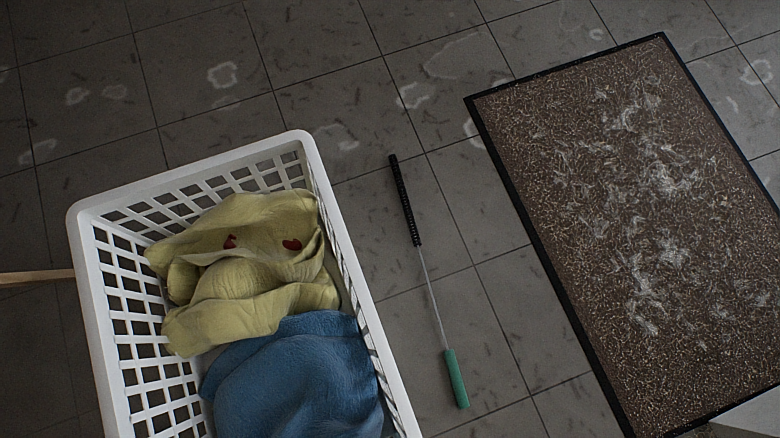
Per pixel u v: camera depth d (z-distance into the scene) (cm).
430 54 108.6
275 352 76.6
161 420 85.2
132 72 106.5
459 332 90.2
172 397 86.4
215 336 74.1
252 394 76.6
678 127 102.8
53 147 100.9
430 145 101.8
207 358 88.2
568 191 98.2
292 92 105.3
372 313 64.5
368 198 98.1
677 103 104.4
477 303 91.8
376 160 100.6
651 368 87.9
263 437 76.0
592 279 92.7
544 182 98.7
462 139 102.2
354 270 66.2
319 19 111.2
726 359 88.5
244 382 77.2
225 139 101.8
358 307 70.8
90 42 108.8
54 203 97.2
